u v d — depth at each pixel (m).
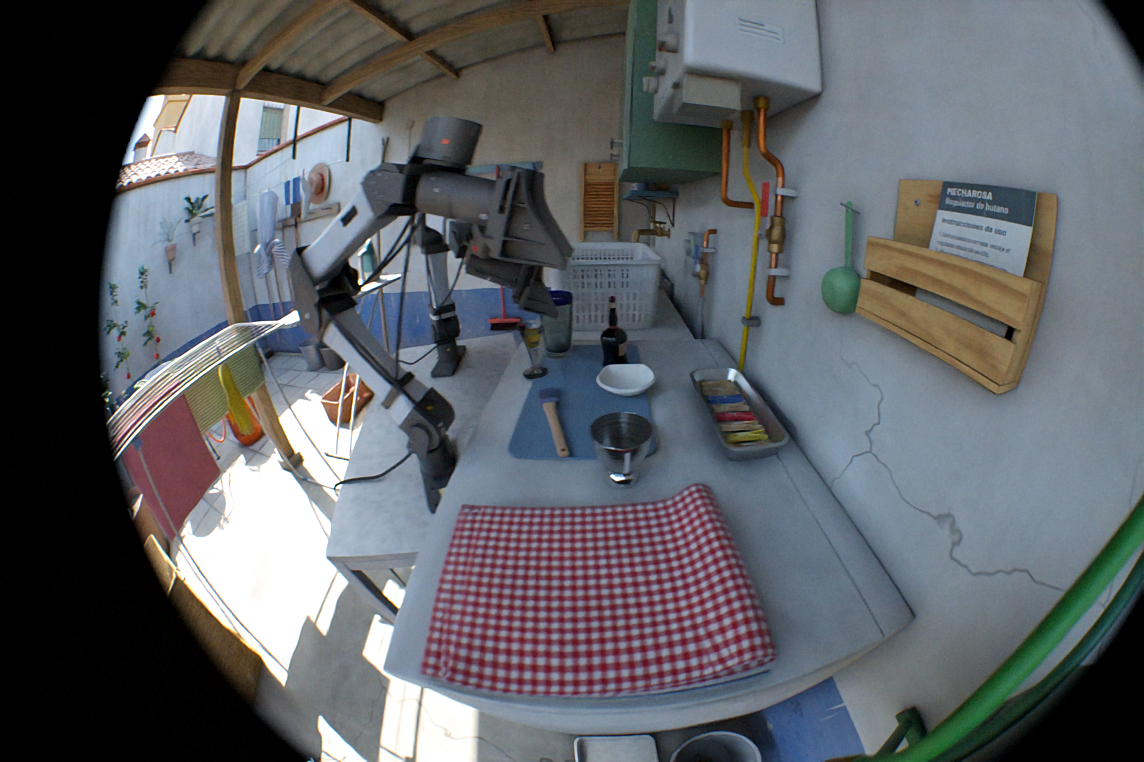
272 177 1.671
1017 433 0.155
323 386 1.905
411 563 0.331
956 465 0.217
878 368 0.348
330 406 1.513
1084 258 0.093
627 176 1.092
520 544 0.293
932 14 0.157
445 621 0.188
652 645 0.201
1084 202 0.083
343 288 0.395
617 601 0.243
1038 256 0.135
